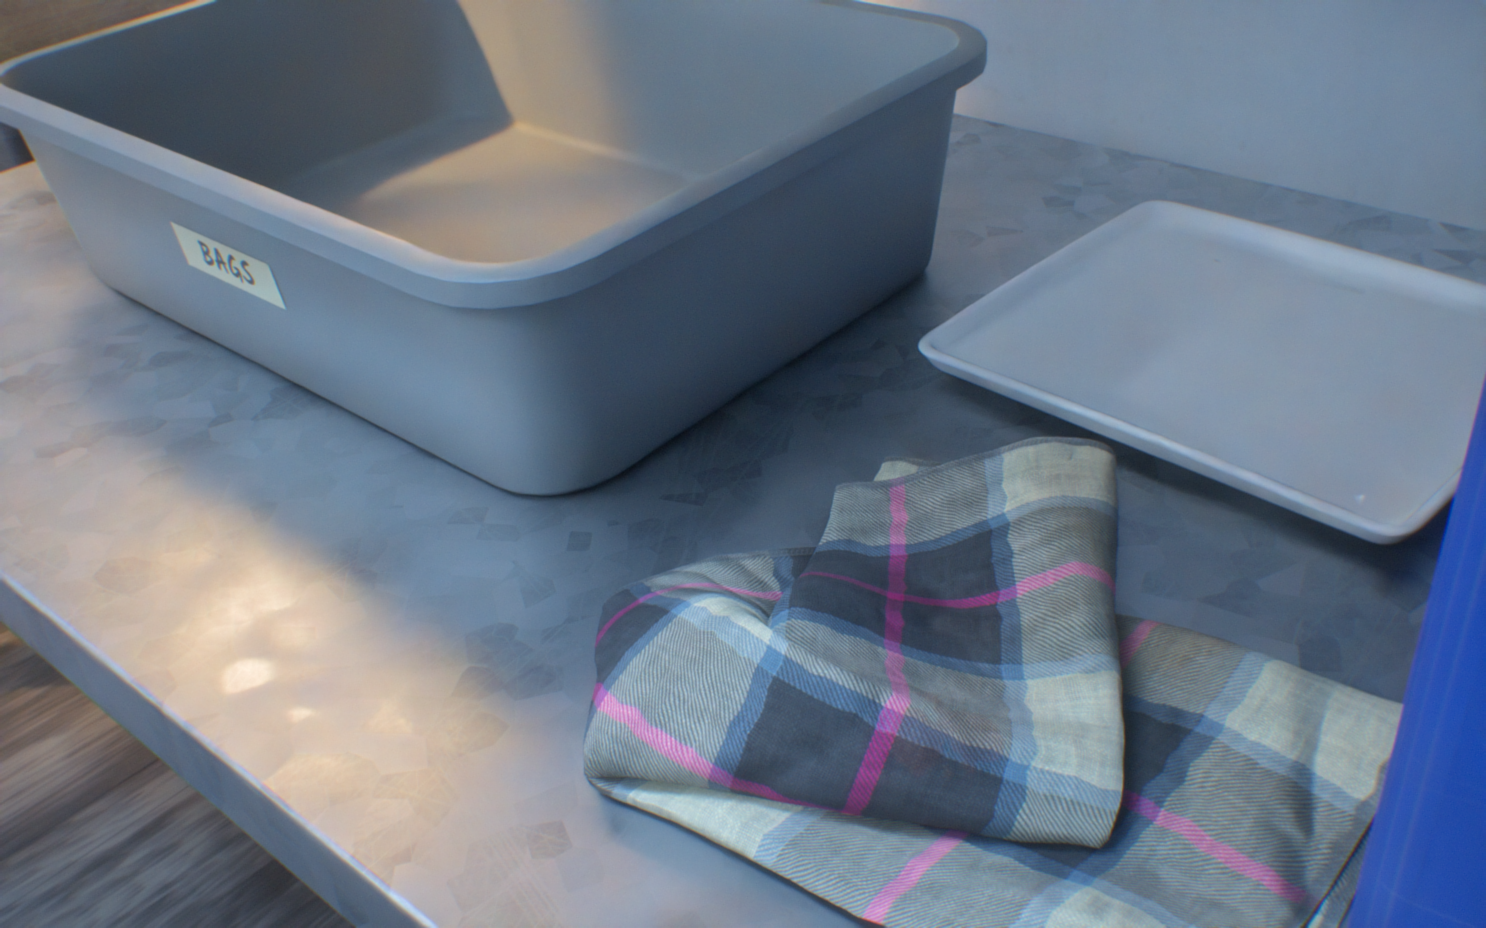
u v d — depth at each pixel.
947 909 0.339
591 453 0.504
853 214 0.565
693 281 0.505
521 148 0.785
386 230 0.709
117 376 0.613
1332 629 0.428
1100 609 0.409
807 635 0.394
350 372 0.546
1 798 0.777
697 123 0.716
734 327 0.536
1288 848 0.358
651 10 0.708
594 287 0.467
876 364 0.574
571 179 0.744
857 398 0.554
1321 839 0.359
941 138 0.592
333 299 0.520
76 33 0.937
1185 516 0.478
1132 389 0.530
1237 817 0.365
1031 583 0.425
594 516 0.503
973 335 0.570
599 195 0.725
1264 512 0.477
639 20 0.716
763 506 0.501
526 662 0.443
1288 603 0.439
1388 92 0.692
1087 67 0.794
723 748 0.370
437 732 0.421
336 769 0.412
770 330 0.555
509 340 0.464
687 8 0.692
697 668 0.383
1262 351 0.545
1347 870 0.354
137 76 0.696
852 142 0.526
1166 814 0.366
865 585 0.434
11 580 0.499
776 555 0.475
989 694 0.392
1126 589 0.450
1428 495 0.463
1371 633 0.425
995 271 0.632
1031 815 0.354
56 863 0.736
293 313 0.551
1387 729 0.378
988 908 0.336
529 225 0.701
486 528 0.502
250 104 0.742
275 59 0.746
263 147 0.753
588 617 0.459
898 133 0.565
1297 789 0.371
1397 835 0.262
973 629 0.416
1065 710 0.384
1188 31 0.745
